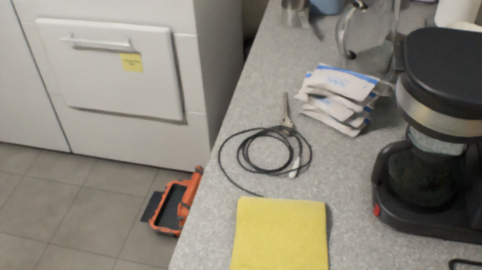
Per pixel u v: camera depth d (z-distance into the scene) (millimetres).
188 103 1740
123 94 1739
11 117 2053
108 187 2023
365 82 857
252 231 749
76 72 1713
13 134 2141
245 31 2309
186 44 1549
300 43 1148
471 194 709
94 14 1545
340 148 887
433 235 727
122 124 1910
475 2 1083
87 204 1959
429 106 580
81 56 1650
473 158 724
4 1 1589
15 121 2067
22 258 1774
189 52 1570
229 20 1911
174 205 1933
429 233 725
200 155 1934
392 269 700
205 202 807
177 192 1982
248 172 852
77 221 1896
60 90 1805
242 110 975
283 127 930
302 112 953
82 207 1948
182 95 1718
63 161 2144
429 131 605
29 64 1785
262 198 785
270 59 1103
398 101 647
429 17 1201
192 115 1780
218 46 1797
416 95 590
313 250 722
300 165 860
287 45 1144
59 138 2078
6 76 1866
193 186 1772
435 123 587
